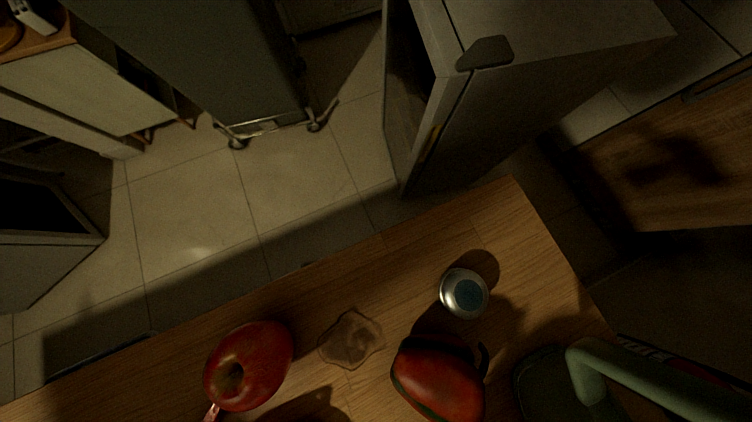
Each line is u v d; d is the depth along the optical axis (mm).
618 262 1072
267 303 255
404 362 194
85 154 1195
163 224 1107
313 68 1379
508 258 274
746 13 547
